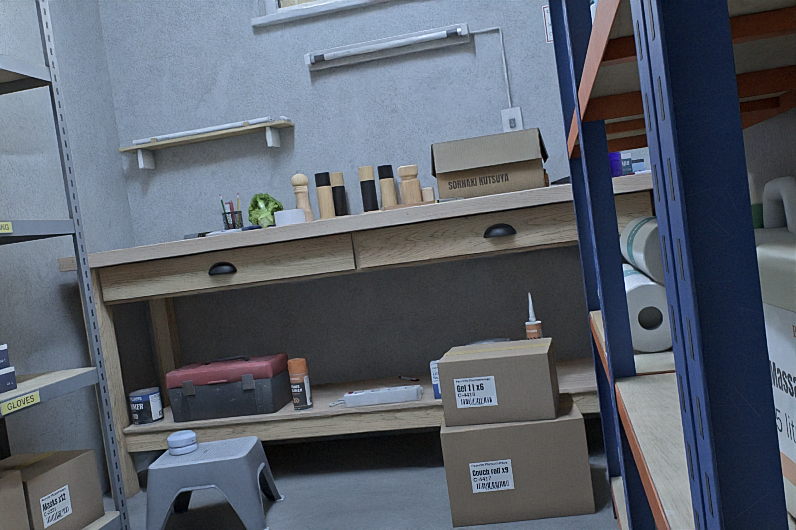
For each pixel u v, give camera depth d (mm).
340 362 3117
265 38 3079
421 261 2482
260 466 2340
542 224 2385
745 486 381
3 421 2339
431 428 3063
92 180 3010
